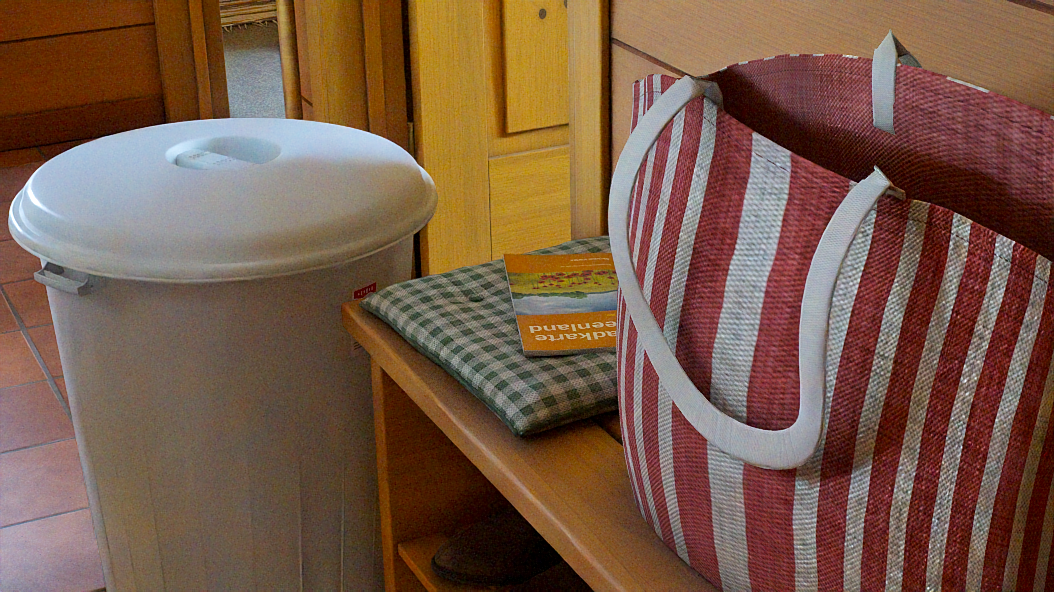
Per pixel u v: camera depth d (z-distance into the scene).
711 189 1.170
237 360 1.758
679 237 1.202
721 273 1.158
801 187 1.086
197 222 1.719
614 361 1.520
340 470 1.870
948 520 1.014
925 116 1.212
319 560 1.899
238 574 1.871
